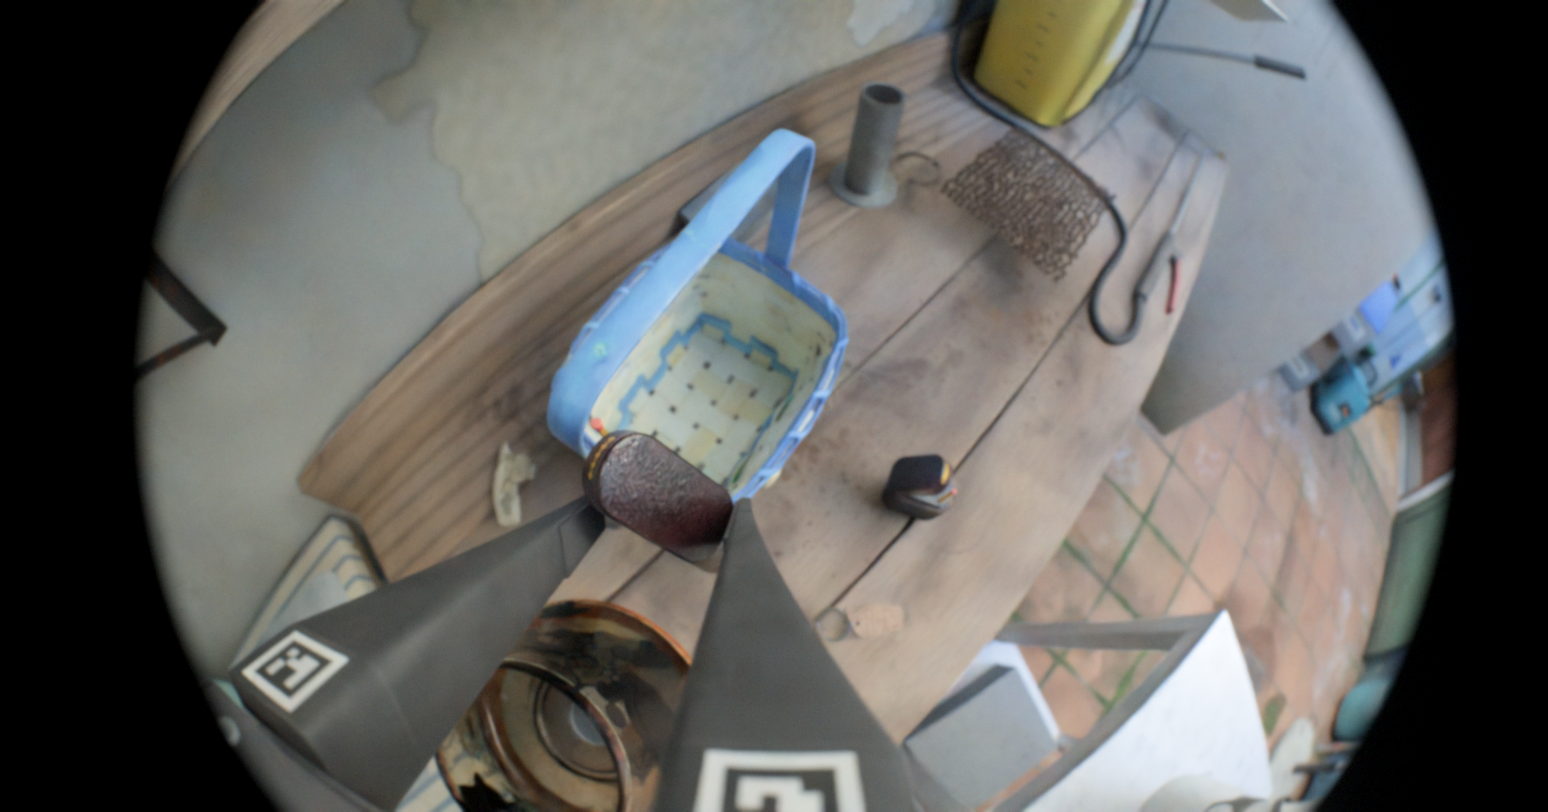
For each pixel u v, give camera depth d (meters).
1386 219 0.427
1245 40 0.516
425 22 0.188
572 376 0.190
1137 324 0.496
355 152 0.212
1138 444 1.396
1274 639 1.123
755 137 0.484
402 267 0.307
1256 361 0.962
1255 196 0.732
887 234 0.528
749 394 0.447
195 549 0.192
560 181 0.383
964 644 0.374
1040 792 0.357
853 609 0.382
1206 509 1.320
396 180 0.255
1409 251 0.391
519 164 0.336
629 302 0.207
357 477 0.344
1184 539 1.277
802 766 0.050
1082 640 0.698
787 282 0.365
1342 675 1.003
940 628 0.379
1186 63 0.673
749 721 0.059
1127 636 0.580
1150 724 0.372
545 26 0.260
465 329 0.366
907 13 0.535
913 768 0.576
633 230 0.455
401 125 0.228
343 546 0.339
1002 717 0.860
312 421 0.300
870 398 0.453
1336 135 0.454
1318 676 1.029
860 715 0.061
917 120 0.617
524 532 0.124
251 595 0.286
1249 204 0.757
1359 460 1.449
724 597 0.097
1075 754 0.388
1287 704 1.004
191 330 0.147
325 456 0.301
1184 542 1.273
